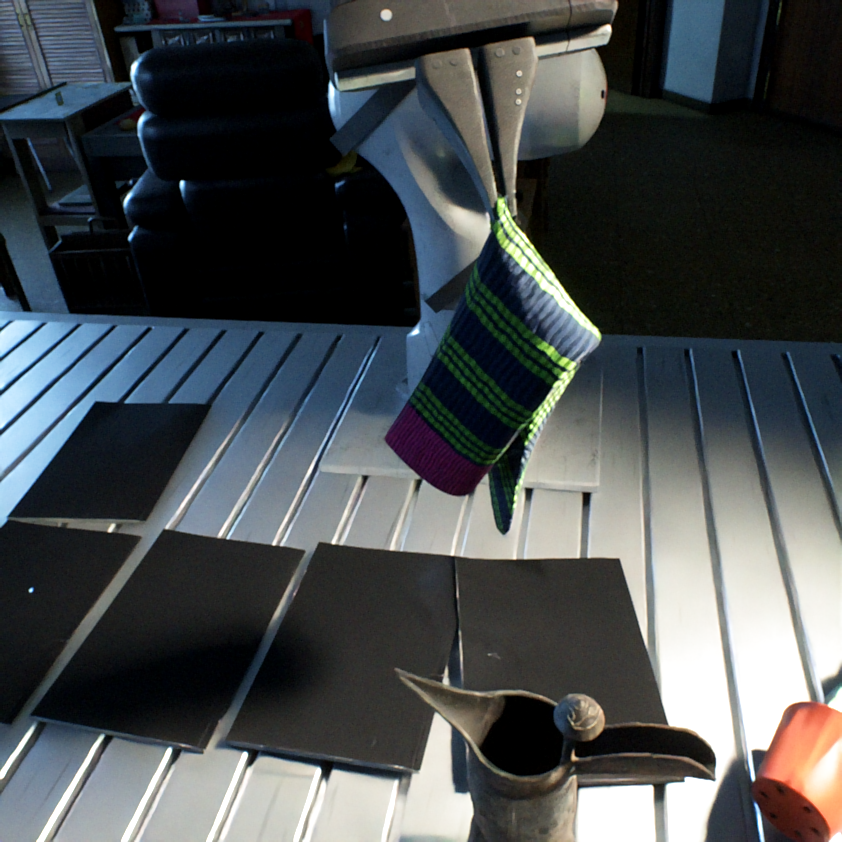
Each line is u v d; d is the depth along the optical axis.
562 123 0.691
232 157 2.361
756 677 0.607
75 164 5.016
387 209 2.609
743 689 0.600
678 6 5.176
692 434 0.863
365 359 1.042
